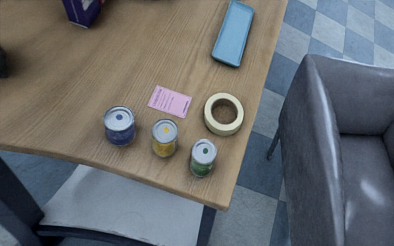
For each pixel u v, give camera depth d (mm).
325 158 1120
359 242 1309
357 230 1319
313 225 1139
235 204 1631
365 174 1451
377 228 1363
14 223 1089
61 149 736
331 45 2599
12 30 828
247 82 1055
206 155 816
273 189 1763
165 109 883
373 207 1390
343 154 1470
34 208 1097
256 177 1753
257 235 1606
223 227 1552
